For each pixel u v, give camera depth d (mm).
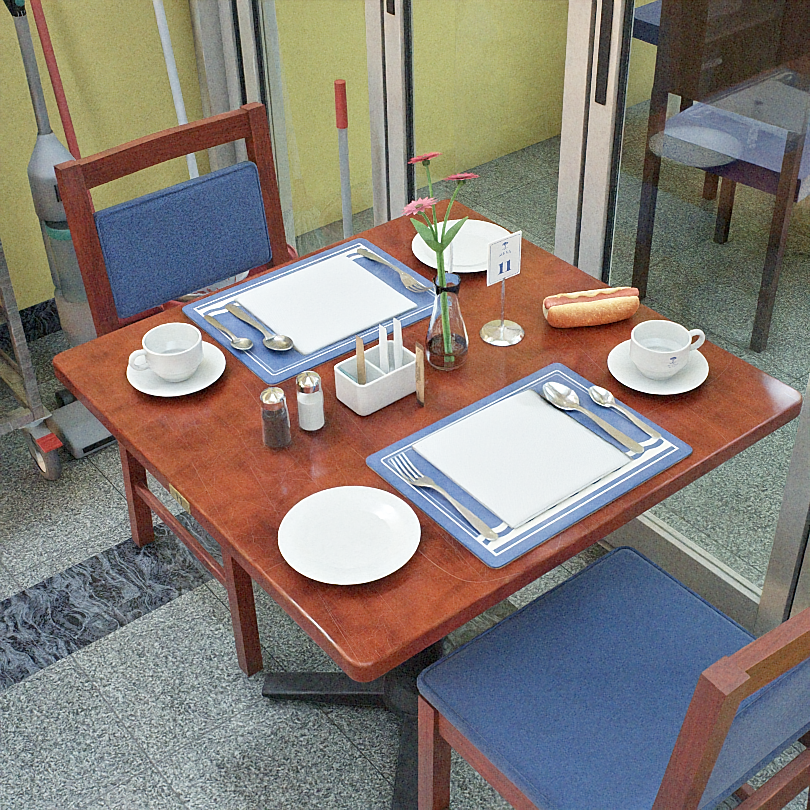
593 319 1891
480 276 2039
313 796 2124
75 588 2535
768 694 1311
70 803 2124
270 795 2128
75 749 2214
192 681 2333
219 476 1648
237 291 2011
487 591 1470
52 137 2599
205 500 1610
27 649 2406
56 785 2154
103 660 2379
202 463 1671
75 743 2225
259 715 2266
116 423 1746
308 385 1670
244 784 2147
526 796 1581
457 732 1705
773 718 1370
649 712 1654
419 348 1704
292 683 2274
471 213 2212
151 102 3160
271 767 2174
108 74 3048
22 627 2453
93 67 3015
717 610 1805
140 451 1699
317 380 1676
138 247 2237
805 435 2020
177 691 2315
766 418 1720
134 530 2607
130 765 2184
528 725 1637
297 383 1676
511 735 1628
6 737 2239
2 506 2743
